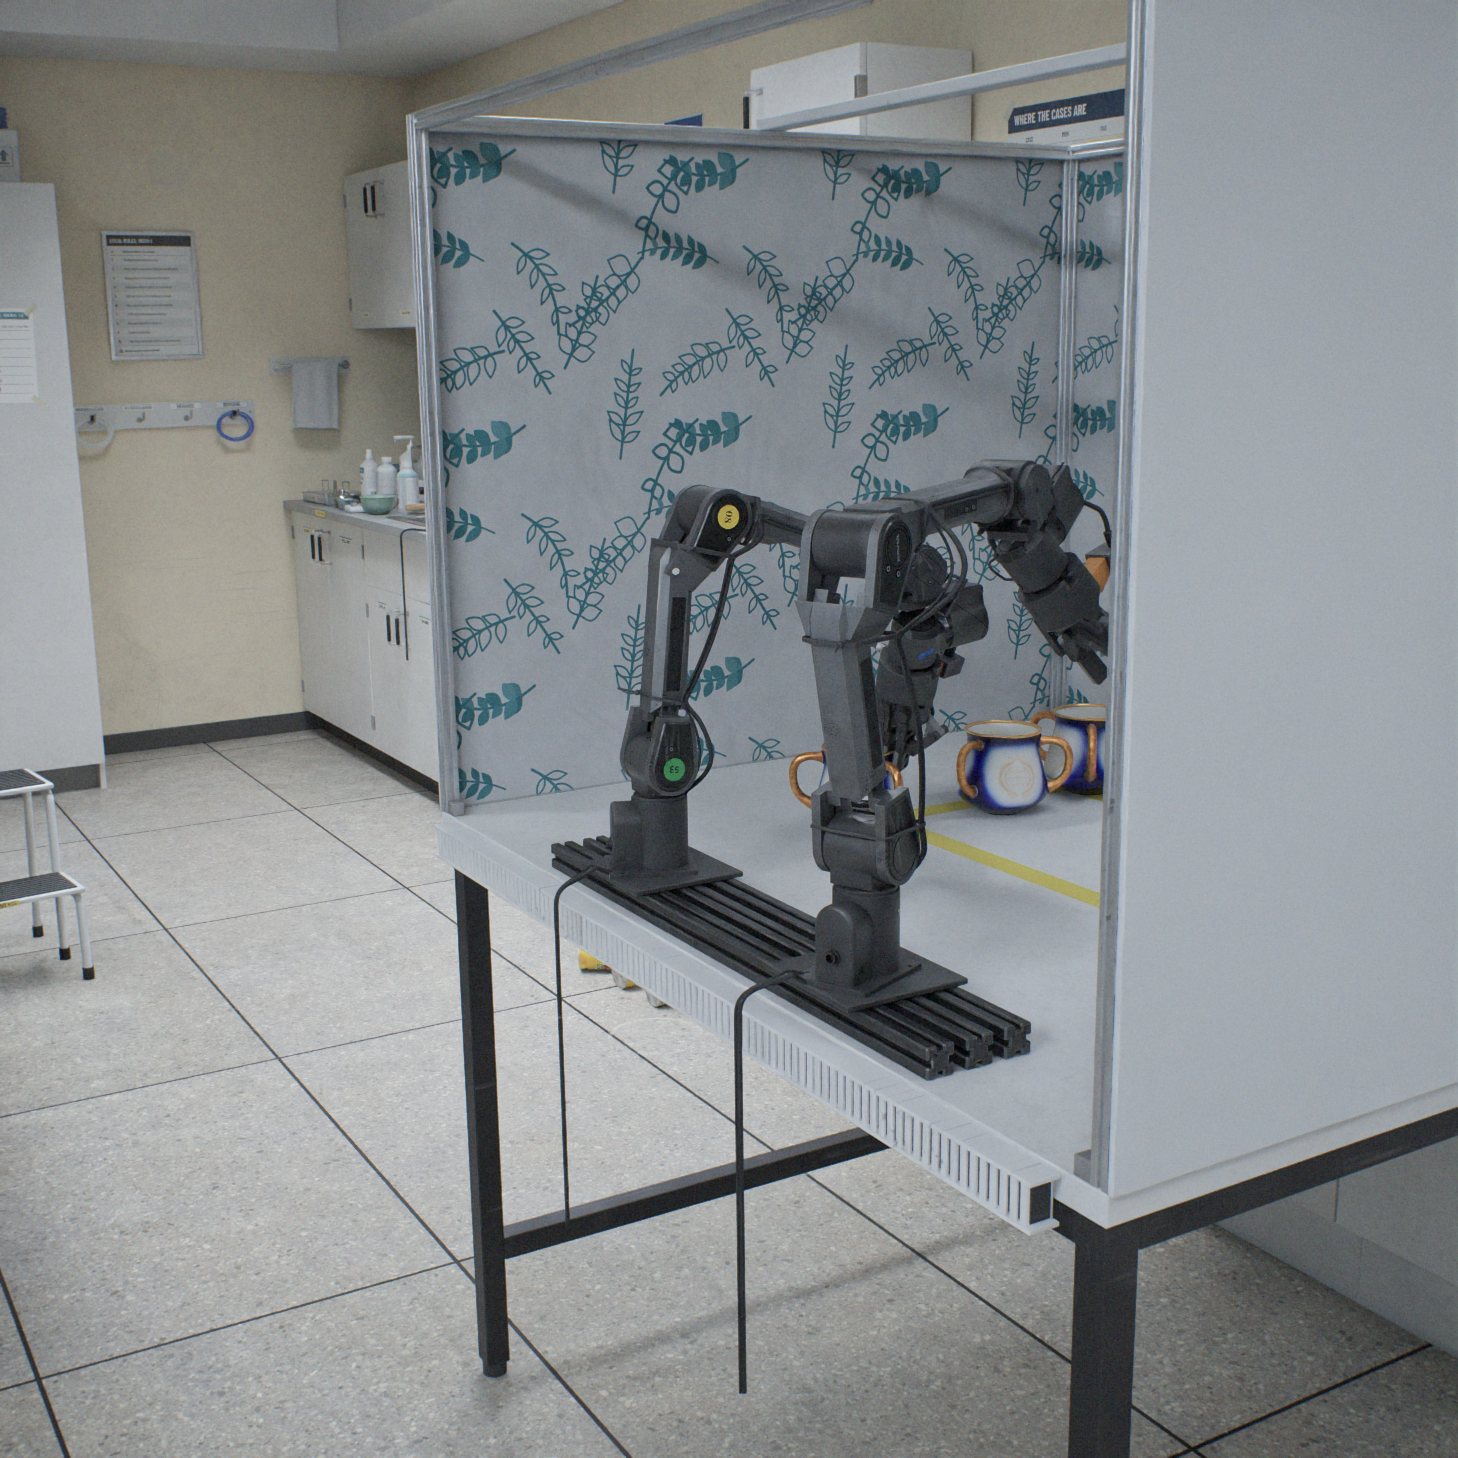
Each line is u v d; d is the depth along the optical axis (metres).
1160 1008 1.308
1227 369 1.228
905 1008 1.622
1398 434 1.328
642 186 2.425
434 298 2.285
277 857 5.250
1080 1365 1.391
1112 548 1.235
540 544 2.444
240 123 6.446
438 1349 2.672
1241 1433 2.434
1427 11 1.265
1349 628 1.338
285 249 6.608
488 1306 2.568
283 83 6.496
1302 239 1.242
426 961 4.350
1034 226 2.773
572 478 2.451
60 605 5.901
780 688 2.687
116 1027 3.956
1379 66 1.250
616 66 1.761
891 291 2.660
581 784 2.543
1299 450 1.277
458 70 6.370
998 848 2.222
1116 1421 1.390
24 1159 3.316
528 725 2.484
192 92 6.343
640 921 1.965
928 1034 1.556
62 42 5.790
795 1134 3.376
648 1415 2.500
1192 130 1.174
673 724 1.969
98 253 6.282
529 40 5.844
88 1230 3.046
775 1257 2.926
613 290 2.431
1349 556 1.324
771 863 2.174
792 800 2.467
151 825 5.621
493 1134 2.521
